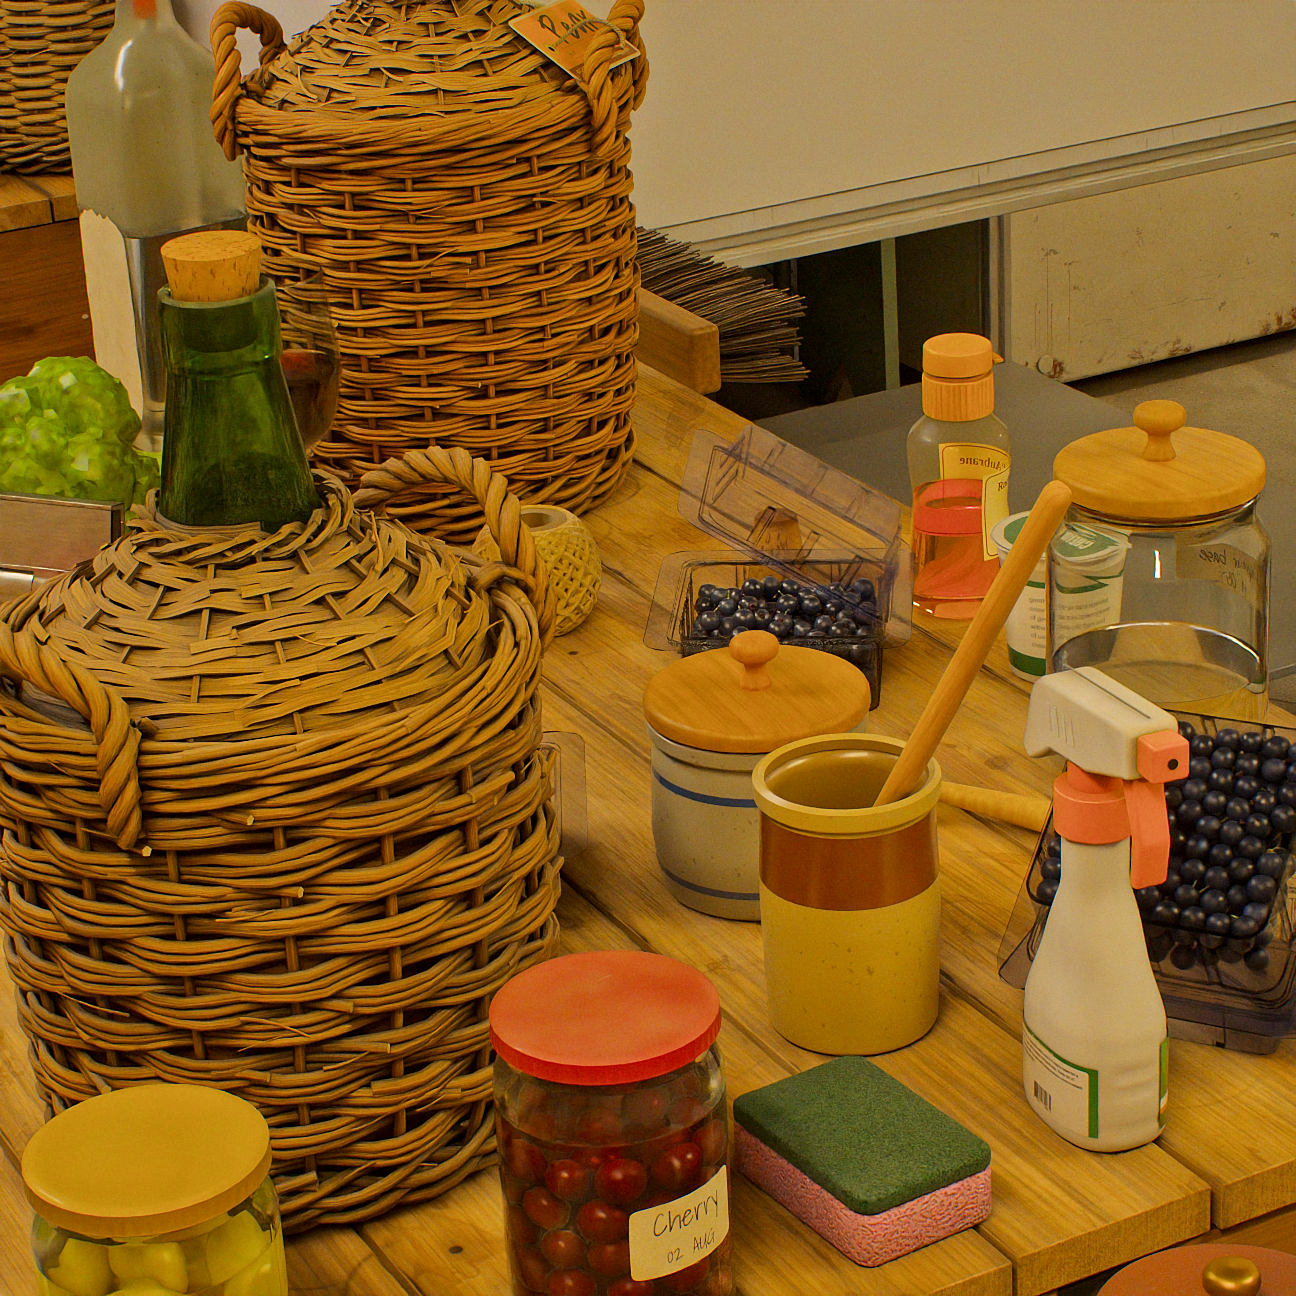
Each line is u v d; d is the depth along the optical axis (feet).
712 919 5.002
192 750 3.900
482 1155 4.319
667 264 8.285
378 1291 4.136
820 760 4.659
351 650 4.007
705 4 8.775
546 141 6.174
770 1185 4.271
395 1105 4.147
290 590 4.045
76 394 6.110
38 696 4.064
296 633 4.000
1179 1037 4.608
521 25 6.264
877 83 9.116
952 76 9.227
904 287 15.687
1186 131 9.710
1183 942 4.452
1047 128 9.442
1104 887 4.249
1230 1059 4.546
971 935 4.913
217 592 4.038
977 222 13.629
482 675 4.076
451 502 6.411
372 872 3.997
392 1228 4.266
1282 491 12.280
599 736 5.634
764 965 4.861
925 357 5.885
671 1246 3.906
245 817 3.913
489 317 6.228
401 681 4.021
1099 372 15.535
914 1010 4.596
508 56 6.238
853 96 9.092
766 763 4.594
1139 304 15.510
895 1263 4.134
